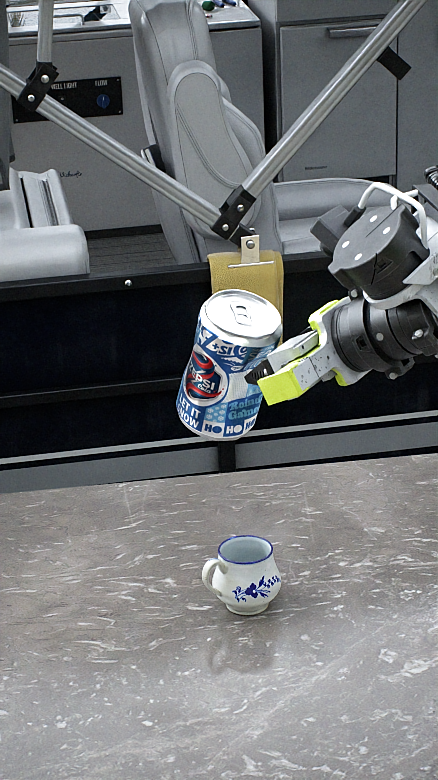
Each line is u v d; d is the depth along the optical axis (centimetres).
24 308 316.8
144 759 147.0
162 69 341.6
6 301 312.9
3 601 171.7
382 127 527.2
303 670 158.4
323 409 336.8
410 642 162.0
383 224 123.1
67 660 161.5
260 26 534.6
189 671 159.0
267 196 351.6
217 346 135.2
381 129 527.5
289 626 165.4
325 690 155.4
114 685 157.4
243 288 317.2
